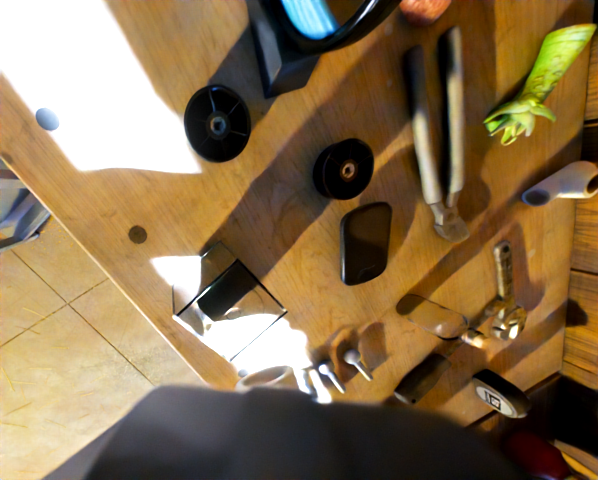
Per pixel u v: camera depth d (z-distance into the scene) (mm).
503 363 478
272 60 203
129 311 1212
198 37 208
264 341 337
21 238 889
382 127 267
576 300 441
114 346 1262
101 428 1429
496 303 396
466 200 324
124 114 216
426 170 283
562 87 295
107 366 1294
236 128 235
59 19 187
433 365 406
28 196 757
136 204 244
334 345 367
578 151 334
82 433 1413
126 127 220
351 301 344
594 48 286
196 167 243
